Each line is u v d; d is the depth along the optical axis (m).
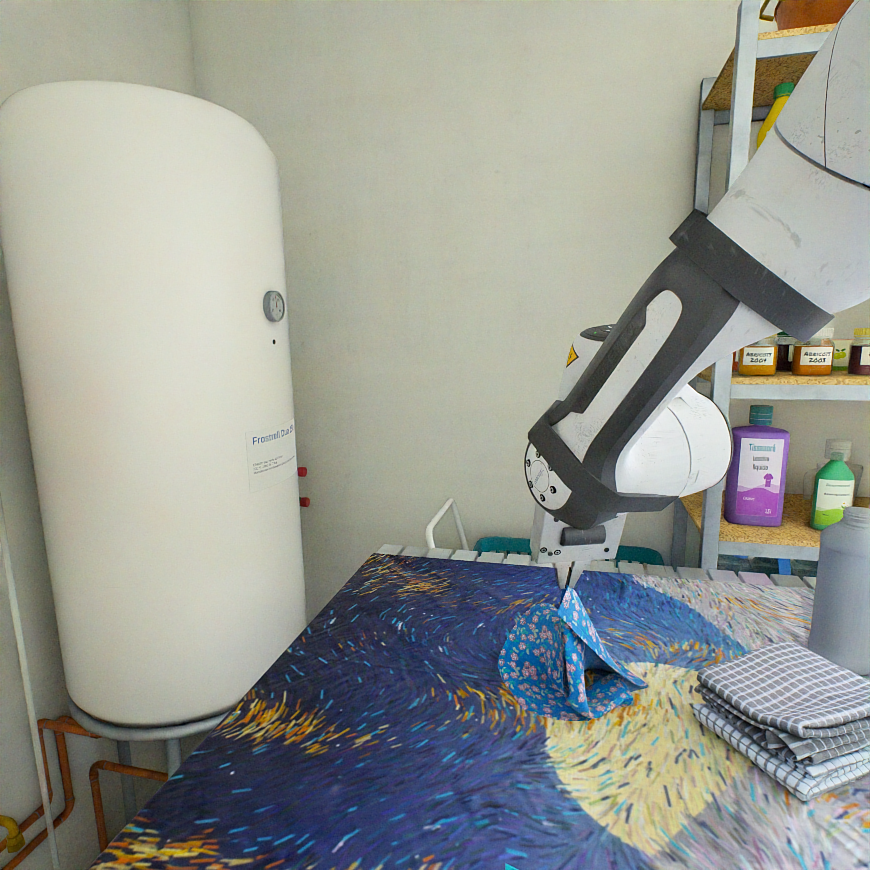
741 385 1.172
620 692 0.722
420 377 1.734
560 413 0.449
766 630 0.897
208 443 1.047
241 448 1.094
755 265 0.313
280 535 1.204
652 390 0.372
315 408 1.839
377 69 1.604
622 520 0.652
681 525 1.590
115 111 0.906
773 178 0.314
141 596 1.047
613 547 0.674
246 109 1.717
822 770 0.577
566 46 1.479
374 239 1.693
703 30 1.400
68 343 0.966
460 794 0.591
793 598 1.000
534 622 0.782
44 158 0.913
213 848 0.533
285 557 1.226
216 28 1.695
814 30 1.037
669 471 0.459
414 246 1.668
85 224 0.927
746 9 1.055
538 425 0.452
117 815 1.519
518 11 1.492
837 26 0.287
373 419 1.796
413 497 1.811
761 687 0.657
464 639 0.886
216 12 1.686
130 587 1.042
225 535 1.090
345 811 0.572
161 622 1.061
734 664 0.701
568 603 0.704
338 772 0.623
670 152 1.465
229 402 1.064
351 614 0.970
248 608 1.143
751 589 1.037
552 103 1.511
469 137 1.577
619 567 1.144
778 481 1.259
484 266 1.629
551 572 1.123
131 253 0.946
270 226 1.130
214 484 1.064
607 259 1.547
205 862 0.519
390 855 0.523
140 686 1.078
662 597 1.012
